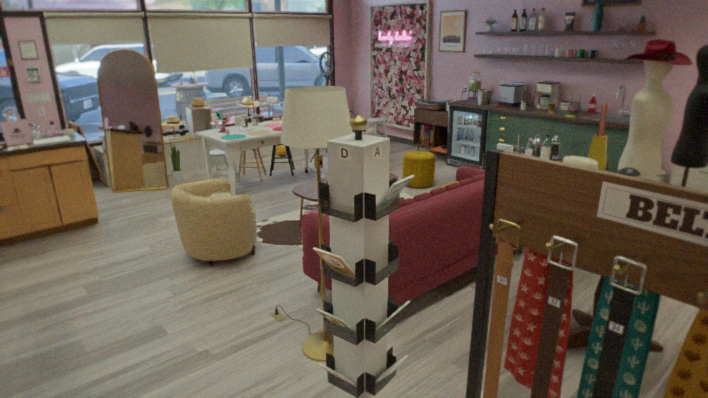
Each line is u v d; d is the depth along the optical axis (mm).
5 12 5264
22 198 4254
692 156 3382
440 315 3169
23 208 4279
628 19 5091
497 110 5919
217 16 6867
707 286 764
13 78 5472
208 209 3605
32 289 3543
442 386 2523
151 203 5388
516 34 5929
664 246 802
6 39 5334
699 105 3269
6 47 5353
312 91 2504
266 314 3206
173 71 6666
